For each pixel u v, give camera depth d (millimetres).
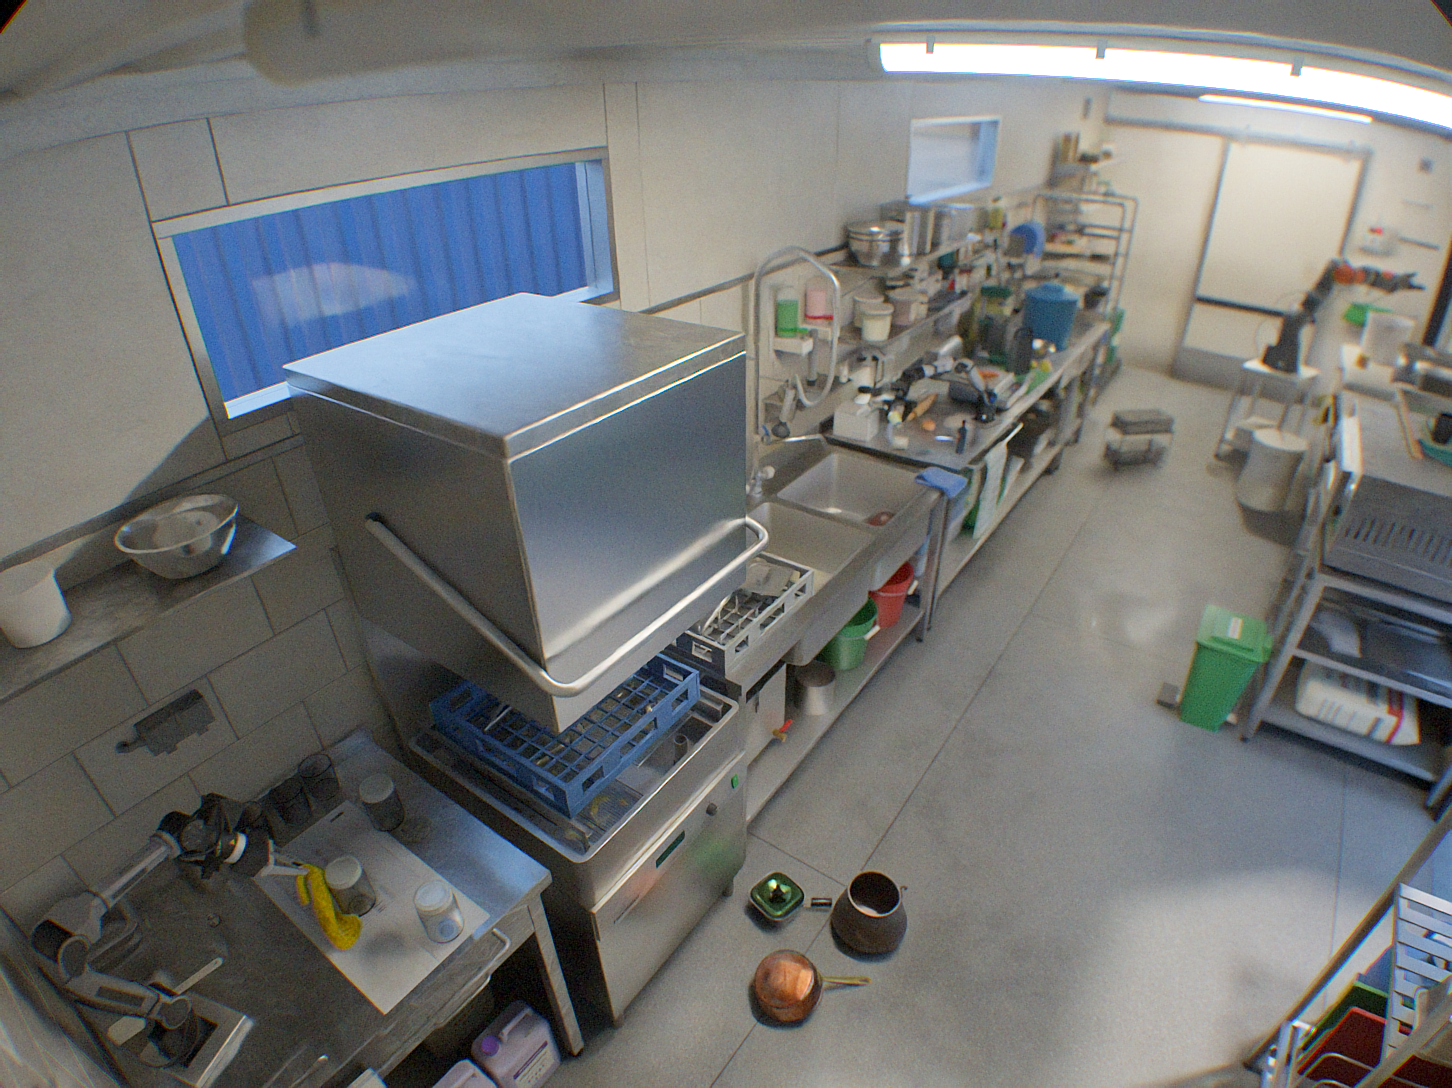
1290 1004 2164
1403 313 5585
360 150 1516
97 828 1476
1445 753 2825
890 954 2403
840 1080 2080
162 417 1374
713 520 1684
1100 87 5714
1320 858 2605
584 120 1961
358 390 1325
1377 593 2545
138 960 1389
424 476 1320
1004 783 2982
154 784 1563
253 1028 1360
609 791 1988
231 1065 1296
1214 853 2661
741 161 2538
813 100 2755
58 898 1433
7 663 1131
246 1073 1286
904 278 3752
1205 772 2986
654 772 2047
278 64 631
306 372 1418
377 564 1605
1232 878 2568
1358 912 2405
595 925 1833
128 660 1449
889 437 3565
